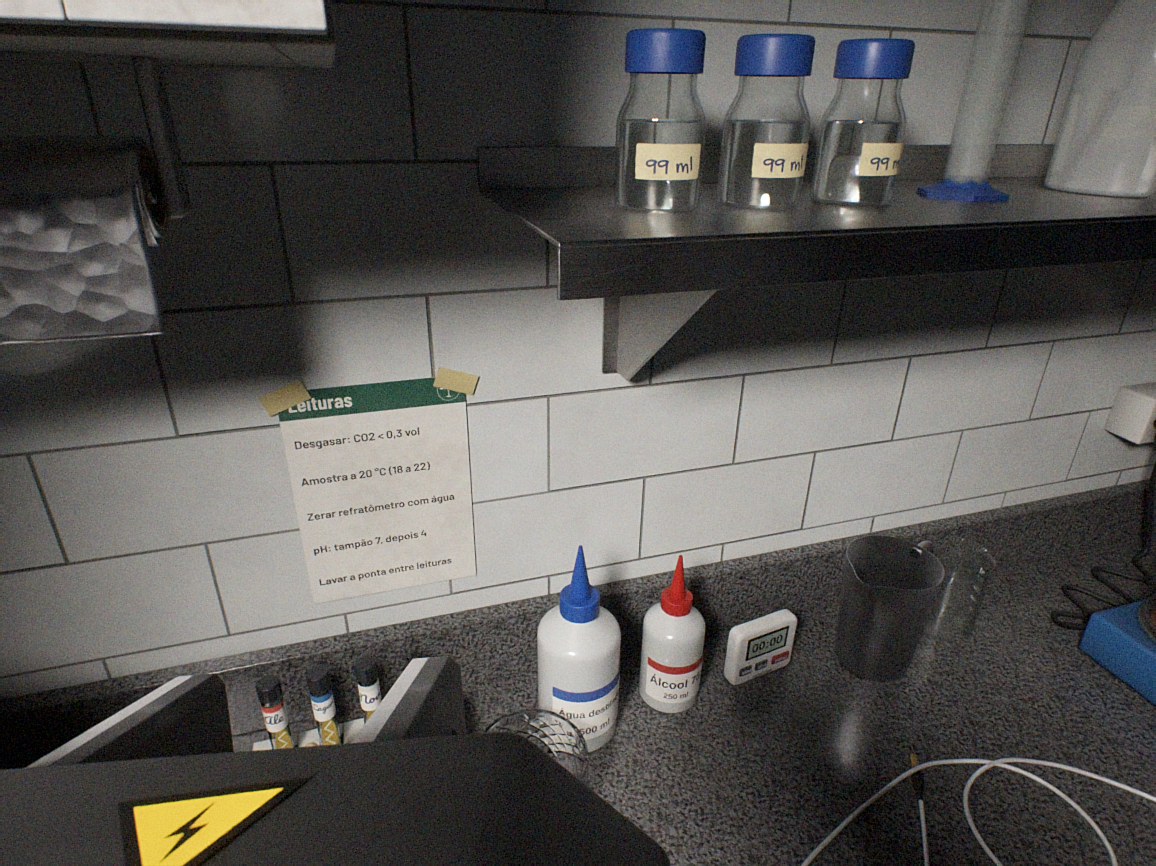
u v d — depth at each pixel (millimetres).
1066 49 647
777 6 551
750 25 551
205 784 66
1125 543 964
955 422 807
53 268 347
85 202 343
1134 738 668
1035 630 802
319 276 530
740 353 676
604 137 552
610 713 637
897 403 767
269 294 525
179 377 530
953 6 596
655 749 648
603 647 600
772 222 414
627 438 677
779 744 656
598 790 609
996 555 900
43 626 577
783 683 724
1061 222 443
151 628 607
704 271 380
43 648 585
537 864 56
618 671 631
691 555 767
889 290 700
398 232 535
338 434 584
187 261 499
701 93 561
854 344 715
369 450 598
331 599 647
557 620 614
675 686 668
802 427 739
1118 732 674
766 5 548
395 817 60
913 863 555
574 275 358
